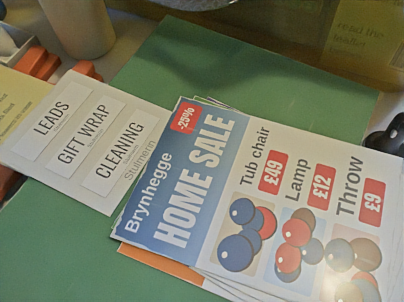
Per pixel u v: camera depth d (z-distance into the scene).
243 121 0.350
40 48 0.456
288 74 0.382
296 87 0.374
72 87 0.372
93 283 0.281
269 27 0.471
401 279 0.280
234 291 0.276
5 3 0.533
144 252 0.292
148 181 0.319
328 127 0.350
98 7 0.433
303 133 0.342
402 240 0.294
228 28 0.505
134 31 0.503
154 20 0.514
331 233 0.295
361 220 0.301
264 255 0.287
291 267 0.283
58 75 0.466
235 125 0.347
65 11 0.411
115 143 0.341
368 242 0.292
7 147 0.339
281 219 0.302
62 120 0.353
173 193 0.314
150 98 0.368
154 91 0.373
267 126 0.347
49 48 0.489
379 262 0.284
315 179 0.319
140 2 0.532
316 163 0.327
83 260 0.290
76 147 0.338
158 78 0.381
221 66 0.388
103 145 0.340
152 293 0.278
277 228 0.298
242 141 0.339
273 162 0.328
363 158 0.329
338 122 0.352
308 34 0.459
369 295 0.272
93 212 0.310
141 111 0.358
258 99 0.367
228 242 0.293
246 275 0.280
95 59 0.478
